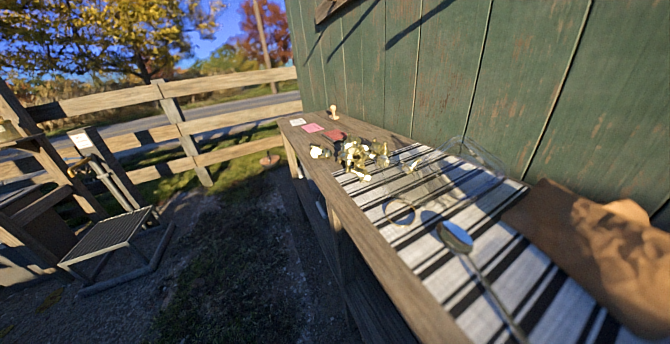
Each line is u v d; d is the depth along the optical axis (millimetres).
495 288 173
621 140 201
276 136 2031
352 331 718
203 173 1836
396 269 208
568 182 261
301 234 1224
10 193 933
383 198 324
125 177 1214
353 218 291
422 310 168
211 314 816
